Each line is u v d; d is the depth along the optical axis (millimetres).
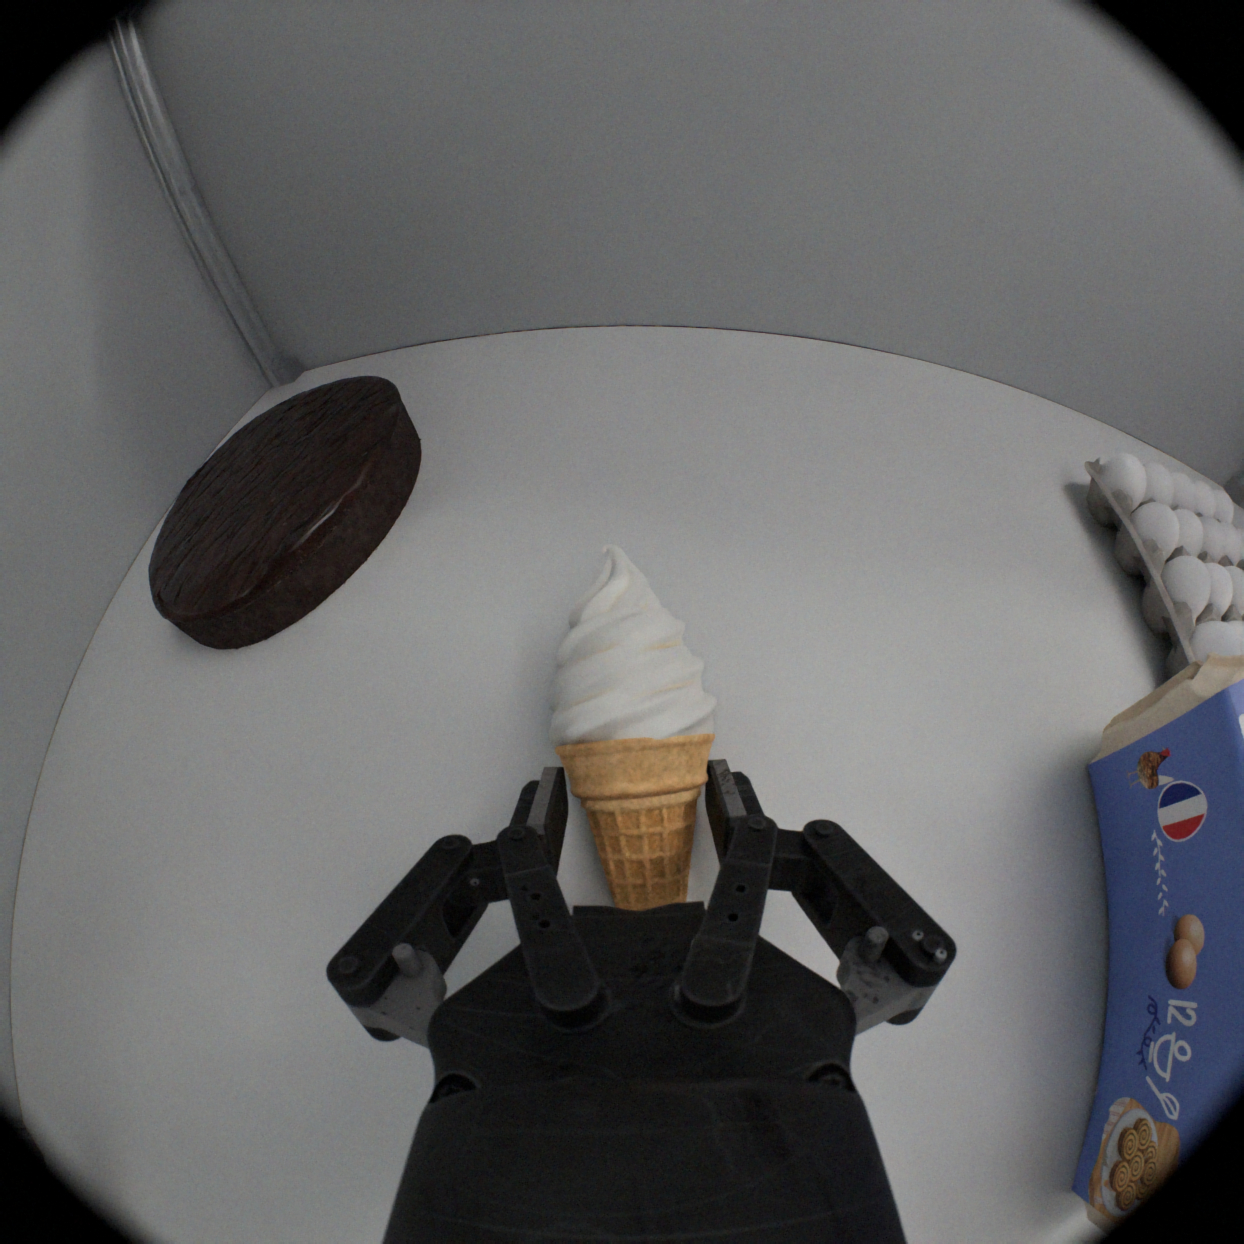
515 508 271
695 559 238
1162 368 200
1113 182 99
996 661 188
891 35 97
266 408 434
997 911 130
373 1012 67
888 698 188
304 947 151
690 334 373
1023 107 97
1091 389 272
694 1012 62
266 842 178
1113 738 127
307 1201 68
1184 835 71
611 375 342
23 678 194
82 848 169
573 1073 54
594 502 267
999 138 132
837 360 337
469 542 261
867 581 221
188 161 182
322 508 229
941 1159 70
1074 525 226
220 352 376
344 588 256
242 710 219
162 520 354
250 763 201
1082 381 272
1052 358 272
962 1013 110
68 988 104
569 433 305
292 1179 75
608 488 272
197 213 239
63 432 207
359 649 232
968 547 225
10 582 176
